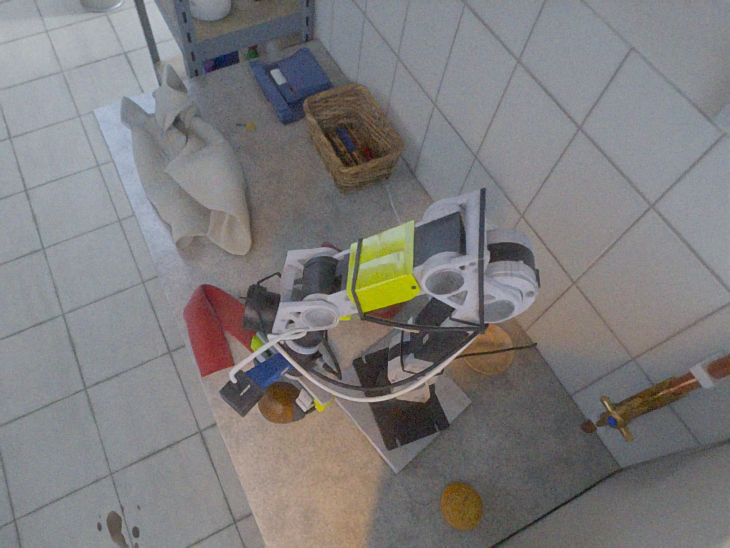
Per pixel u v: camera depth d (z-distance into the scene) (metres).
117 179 2.066
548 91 0.564
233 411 0.721
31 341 1.758
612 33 0.470
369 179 0.862
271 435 0.708
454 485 0.664
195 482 1.575
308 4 1.015
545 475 0.695
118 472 1.581
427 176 0.872
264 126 0.953
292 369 0.580
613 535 0.433
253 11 1.016
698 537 0.329
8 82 2.282
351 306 0.447
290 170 0.909
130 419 1.652
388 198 0.889
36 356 1.735
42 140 2.143
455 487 0.659
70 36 2.422
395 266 0.394
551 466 0.700
